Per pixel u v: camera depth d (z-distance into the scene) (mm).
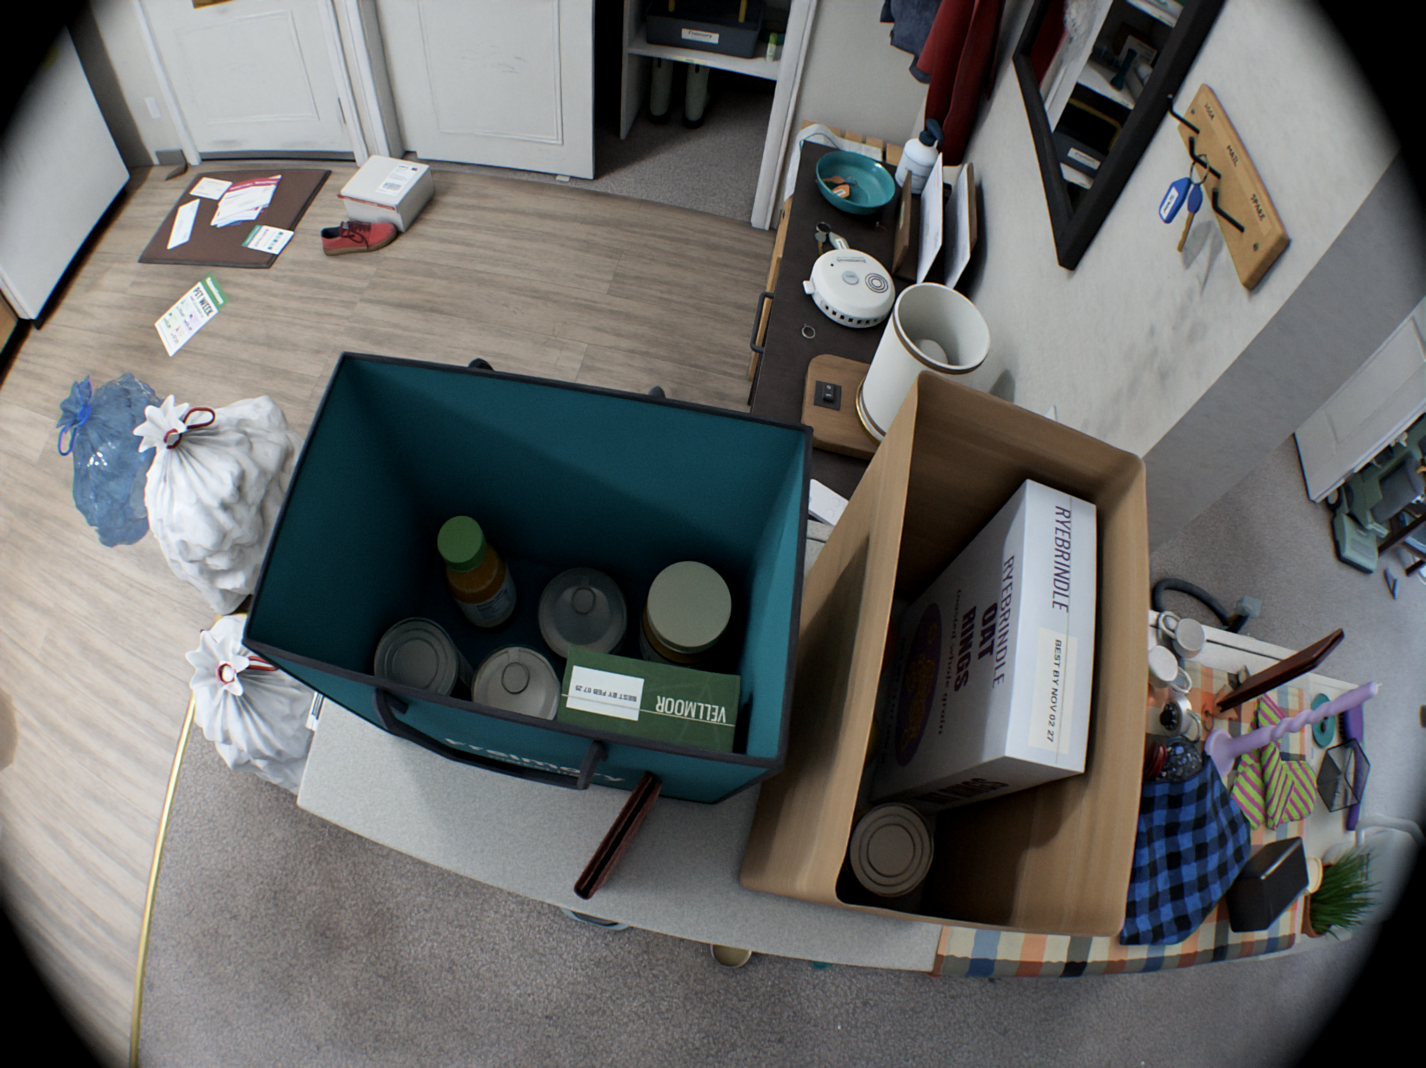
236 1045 1107
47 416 1702
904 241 1039
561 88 1916
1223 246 404
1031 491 479
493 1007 1272
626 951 1360
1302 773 683
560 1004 1294
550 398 466
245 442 1363
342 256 2040
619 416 473
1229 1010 1299
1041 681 422
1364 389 1735
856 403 941
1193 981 1349
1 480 1580
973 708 476
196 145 2155
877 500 489
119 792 1303
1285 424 416
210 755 1398
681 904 602
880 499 479
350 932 1292
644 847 621
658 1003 1317
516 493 589
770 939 595
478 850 603
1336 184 263
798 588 411
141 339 1858
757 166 2349
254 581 1481
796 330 1028
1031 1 858
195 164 2230
